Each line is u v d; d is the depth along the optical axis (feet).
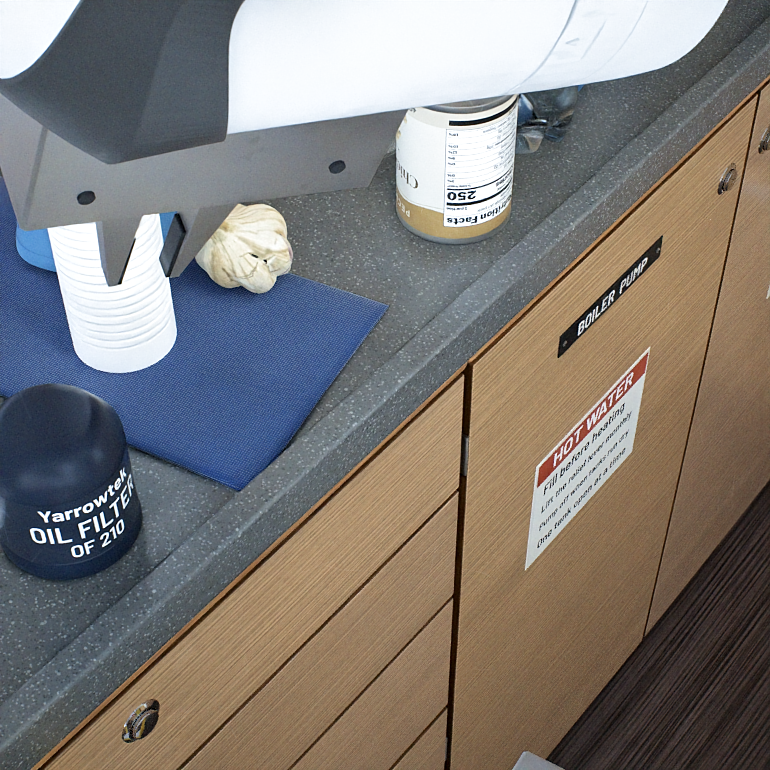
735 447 5.405
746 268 4.446
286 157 1.683
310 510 2.798
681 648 5.904
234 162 1.652
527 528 3.884
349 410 2.722
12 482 2.337
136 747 2.666
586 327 3.536
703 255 4.042
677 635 5.949
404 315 2.971
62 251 2.654
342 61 0.915
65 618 2.451
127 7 0.798
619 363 3.875
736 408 5.143
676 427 4.616
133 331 2.775
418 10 0.911
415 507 3.204
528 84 1.053
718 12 1.058
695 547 5.630
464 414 3.232
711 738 5.607
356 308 2.970
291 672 3.074
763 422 5.597
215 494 2.643
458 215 3.066
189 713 2.777
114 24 0.813
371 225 3.169
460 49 0.958
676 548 5.378
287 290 3.012
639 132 3.405
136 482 2.663
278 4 0.813
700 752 5.564
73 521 2.391
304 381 2.826
